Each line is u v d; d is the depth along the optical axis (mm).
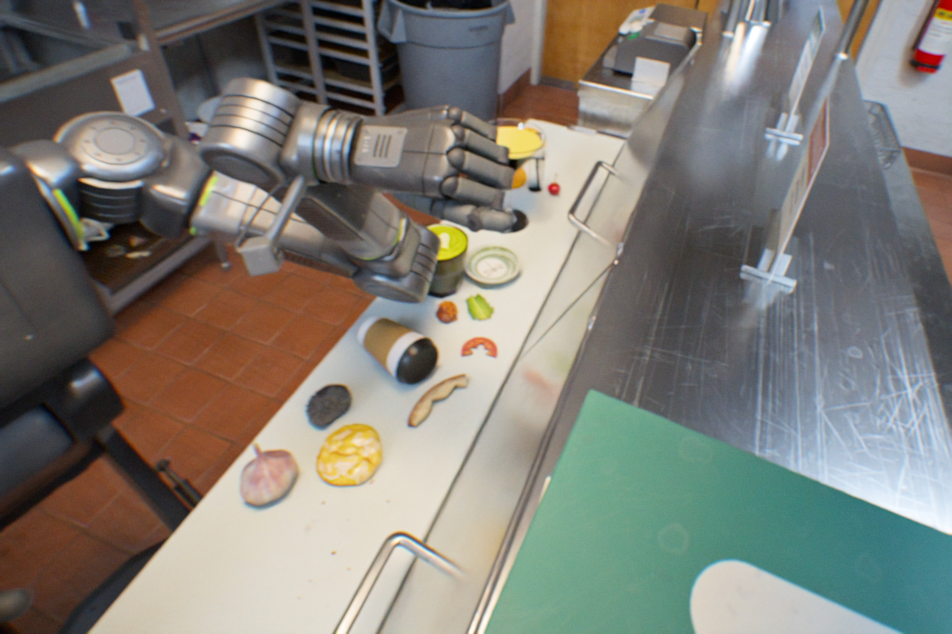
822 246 591
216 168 468
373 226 601
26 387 575
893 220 643
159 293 2075
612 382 430
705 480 223
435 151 435
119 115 616
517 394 638
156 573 553
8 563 1360
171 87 1753
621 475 221
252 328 1985
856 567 202
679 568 196
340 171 457
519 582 188
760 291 527
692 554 200
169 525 1079
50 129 1461
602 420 240
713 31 1134
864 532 212
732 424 410
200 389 1776
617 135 1401
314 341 1964
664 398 422
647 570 195
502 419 627
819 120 513
